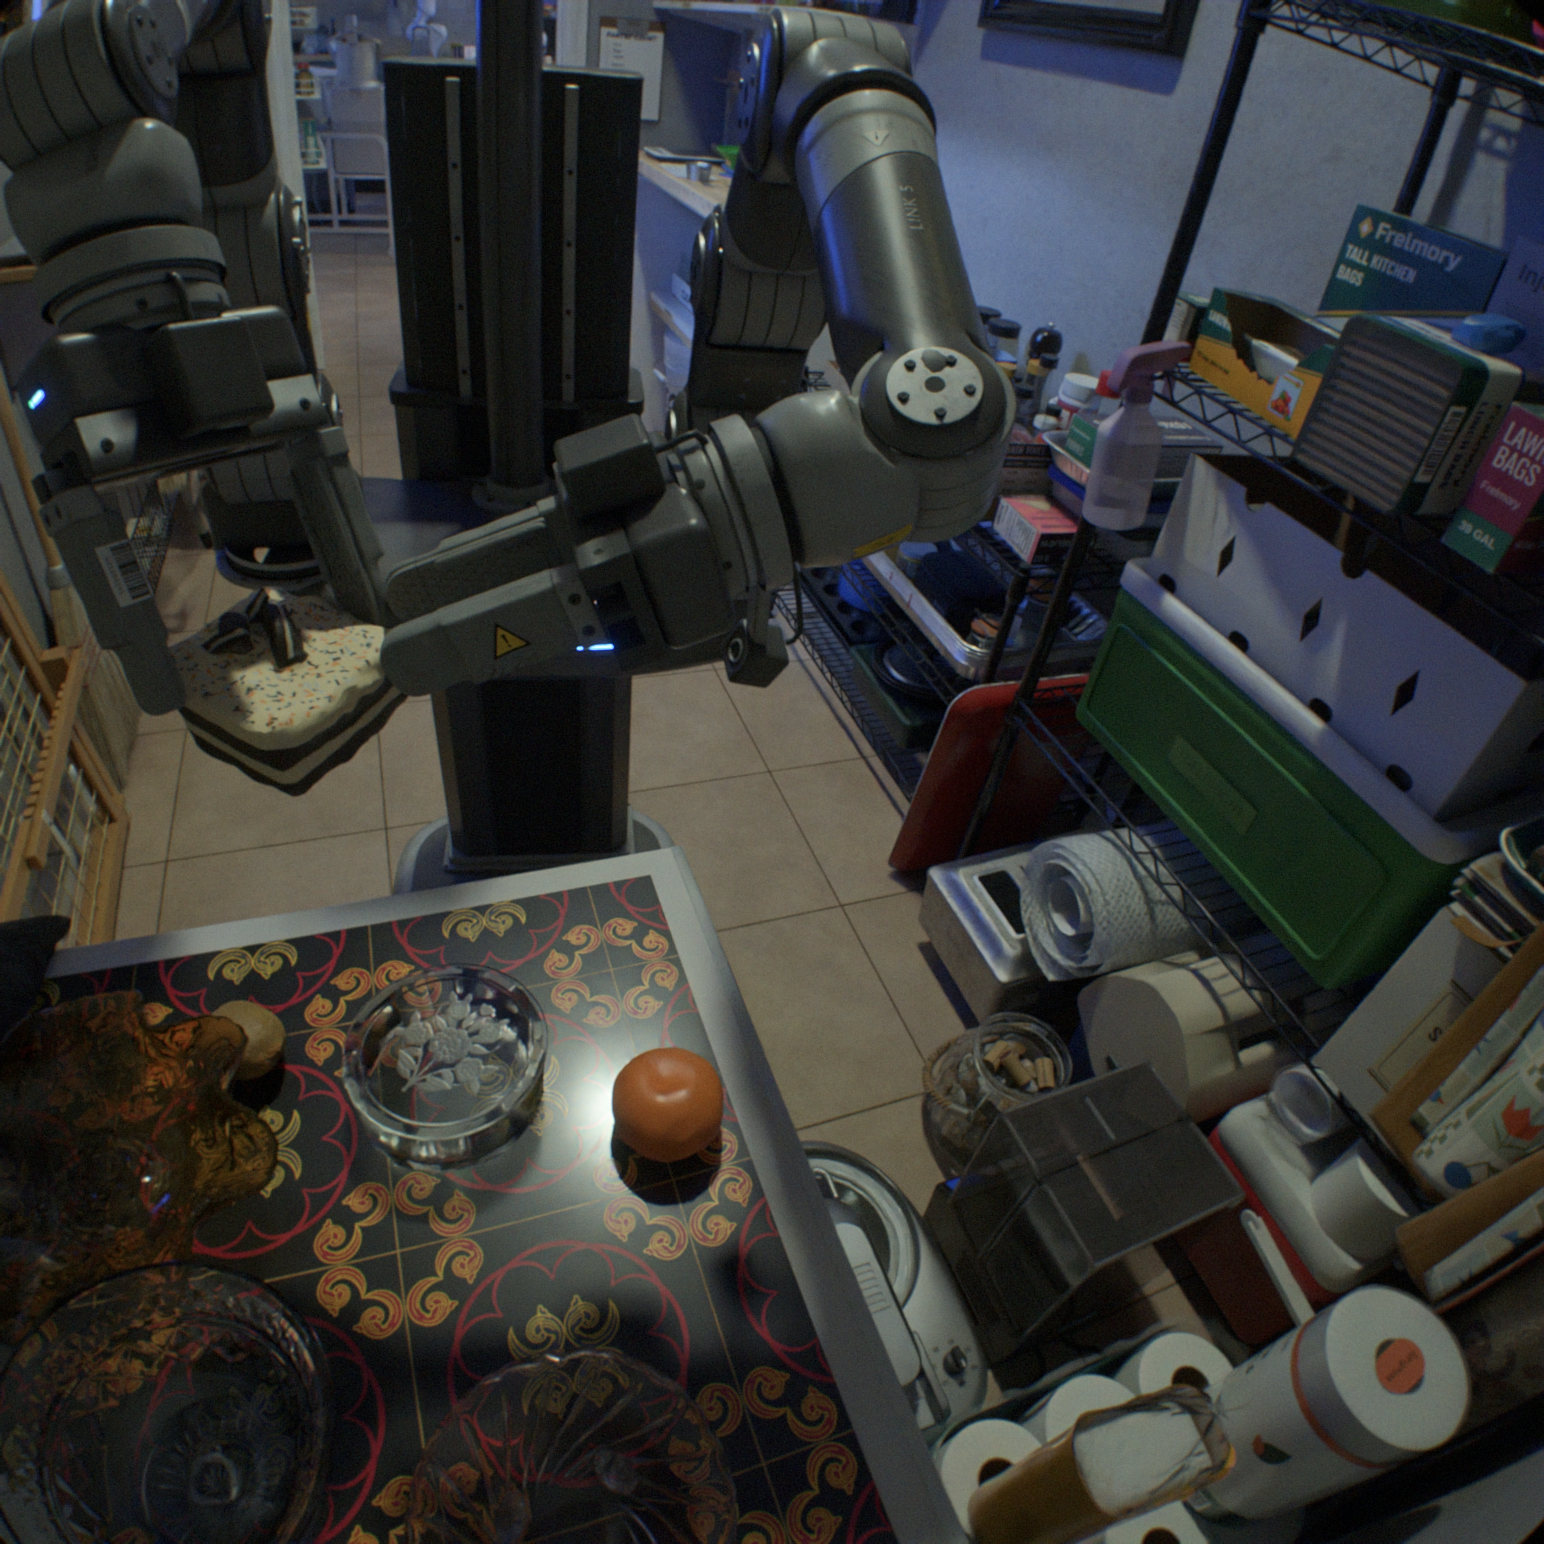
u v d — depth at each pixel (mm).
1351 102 1101
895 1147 1307
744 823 1775
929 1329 955
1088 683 1320
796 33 444
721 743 1952
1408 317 907
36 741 1409
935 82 1969
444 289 805
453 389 866
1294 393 881
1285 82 1187
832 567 2260
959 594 1601
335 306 4012
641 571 330
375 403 3157
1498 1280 637
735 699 2078
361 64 4070
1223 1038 1100
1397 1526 636
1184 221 958
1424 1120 774
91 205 277
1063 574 1253
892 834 1802
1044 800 1669
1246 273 1329
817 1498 427
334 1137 538
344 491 371
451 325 827
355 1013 605
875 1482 438
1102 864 1205
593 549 329
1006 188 1817
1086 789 1819
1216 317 983
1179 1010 1093
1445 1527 527
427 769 1782
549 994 636
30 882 1315
